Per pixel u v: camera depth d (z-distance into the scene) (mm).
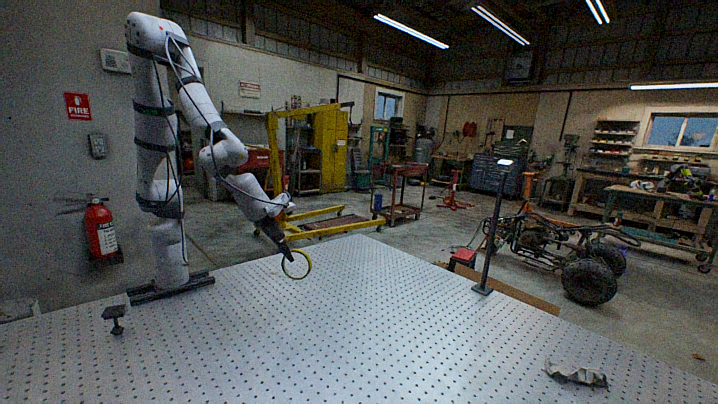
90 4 1386
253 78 4936
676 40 4986
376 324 859
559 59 6171
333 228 3514
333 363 706
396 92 7366
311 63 5591
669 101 5011
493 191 6854
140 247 1748
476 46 7332
